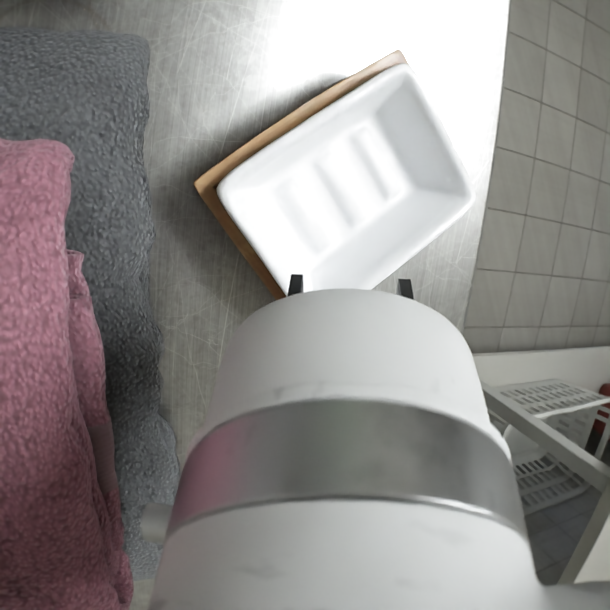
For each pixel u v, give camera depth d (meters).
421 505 0.068
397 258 0.242
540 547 1.363
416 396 0.086
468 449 0.081
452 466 0.076
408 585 0.058
